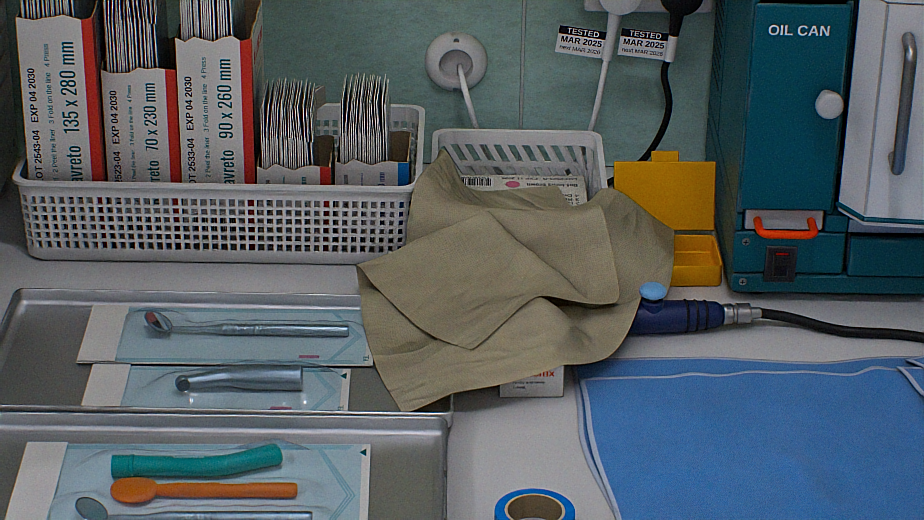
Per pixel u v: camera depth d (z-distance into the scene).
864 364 1.743
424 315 1.765
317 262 1.881
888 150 1.737
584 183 1.977
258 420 1.624
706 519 1.542
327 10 2.000
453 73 2.025
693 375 1.715
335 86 2.034
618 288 1.803
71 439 1.614
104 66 1.837
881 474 1.597
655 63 2.022
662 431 1.645
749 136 1.760
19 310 1.787
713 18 2.001
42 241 1.872
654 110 2.043
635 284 1.829
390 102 2.041
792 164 1.771
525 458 1.616
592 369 1.729
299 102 1.850
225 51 1.815
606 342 1.733
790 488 1.576
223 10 1.802
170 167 1.866
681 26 2.005
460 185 1.892
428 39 2.012
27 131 1.838
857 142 1.751
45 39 1.800
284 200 1.850
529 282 1.799
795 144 1.762
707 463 1.606
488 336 1.707
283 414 1.630
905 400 1.684
